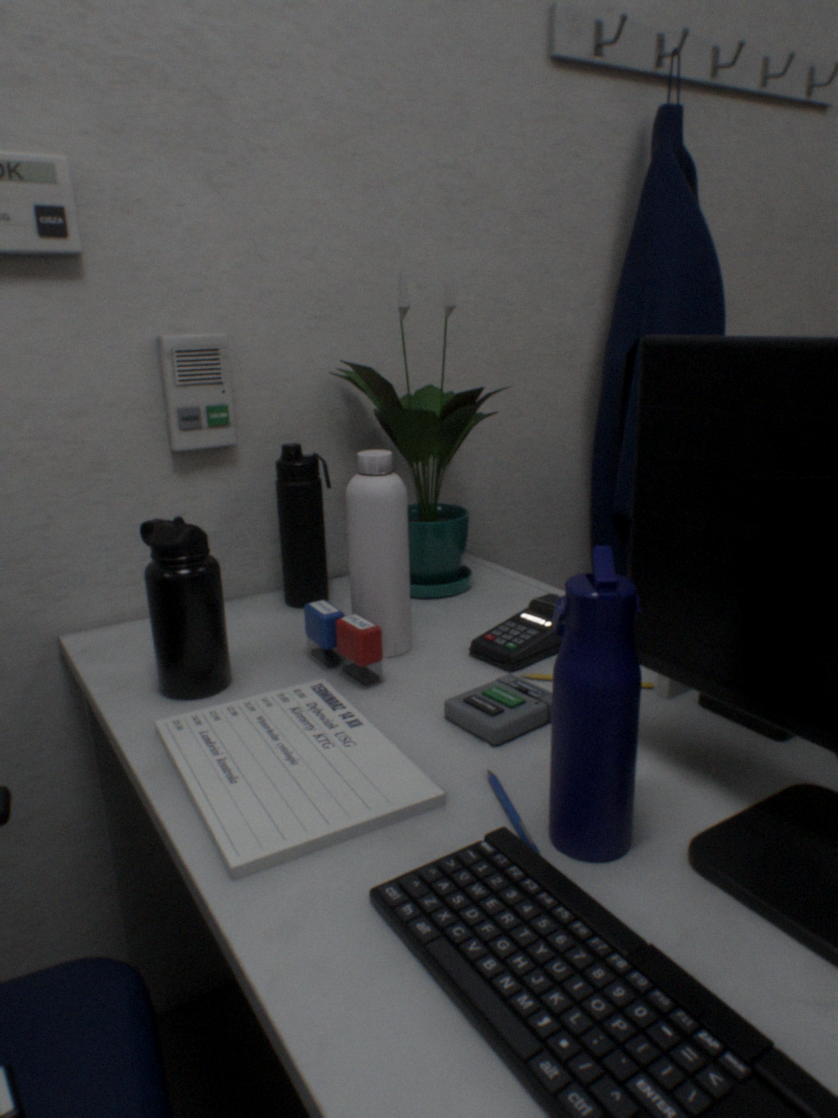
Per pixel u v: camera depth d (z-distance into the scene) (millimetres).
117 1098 782
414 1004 556
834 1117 454
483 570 1476
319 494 1271
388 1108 484
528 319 1554
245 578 1367
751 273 1865
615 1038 506
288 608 1310
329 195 1285
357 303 1355
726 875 653
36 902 1308
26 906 1300
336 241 1310
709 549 707
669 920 626
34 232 1055
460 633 1191
